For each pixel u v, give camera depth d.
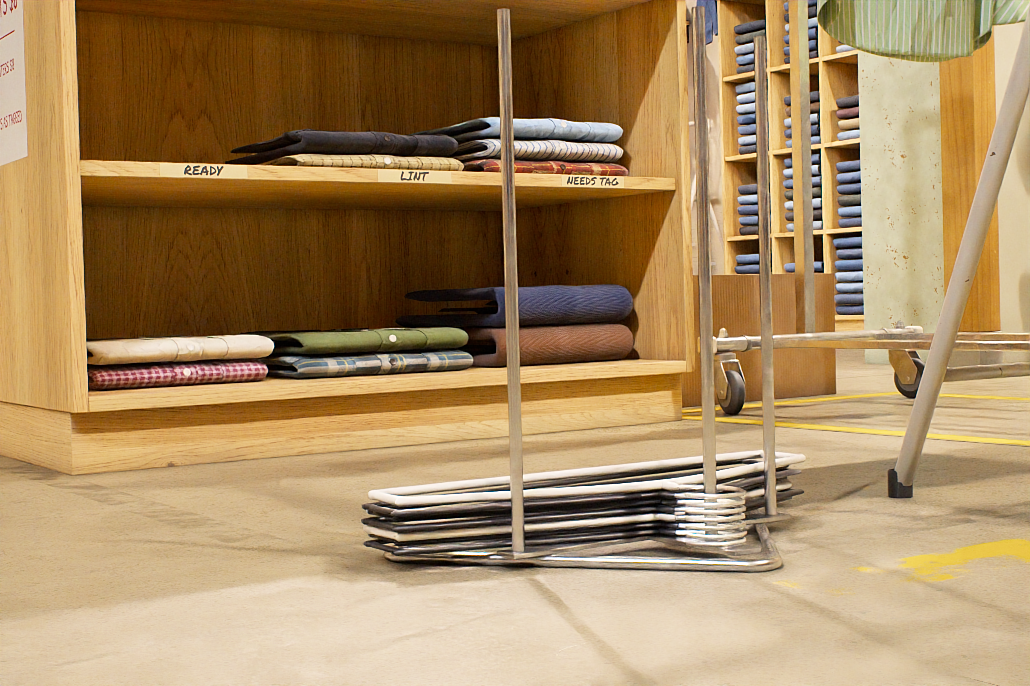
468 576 1.068
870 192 3.977
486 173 2.123
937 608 0.915
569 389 2.229
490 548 1.106
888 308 3.940
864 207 3.997
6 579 1.104
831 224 6.929
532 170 2.259
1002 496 1.396
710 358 1.097
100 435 1.822
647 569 1.074
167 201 2.260
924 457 1.740
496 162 2.232
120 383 1.911
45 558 1.195
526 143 2.264
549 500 1.118
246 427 1.932
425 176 2.065
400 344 2.130
